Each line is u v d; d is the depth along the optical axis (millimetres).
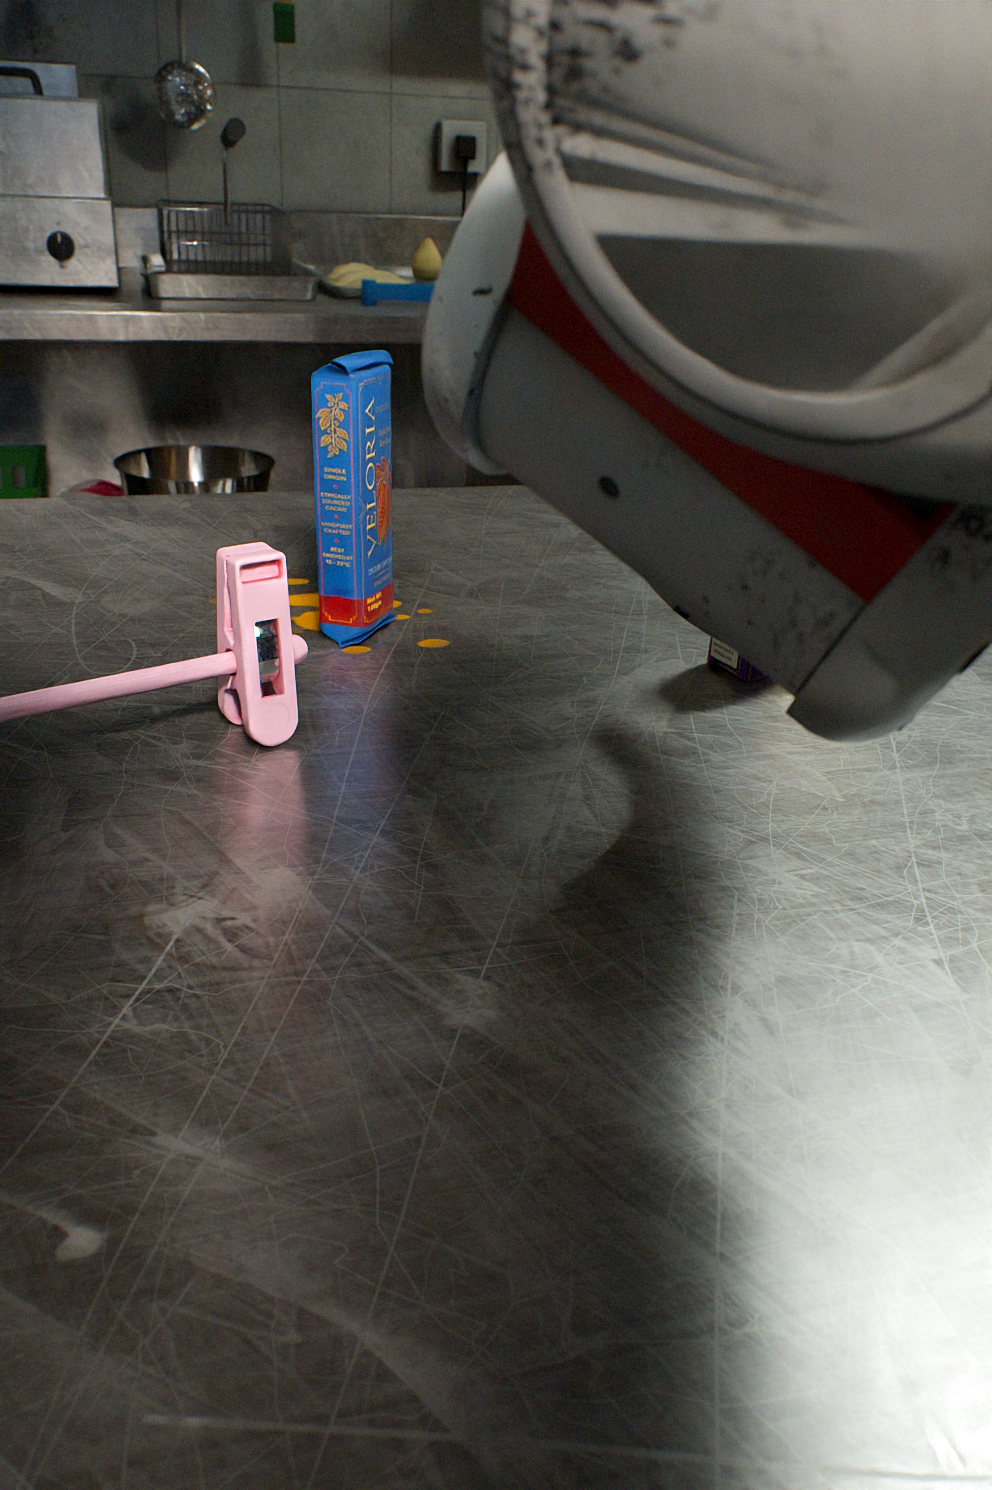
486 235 171
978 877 360
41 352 2188
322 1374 205
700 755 426
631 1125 261
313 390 464
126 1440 193
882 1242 235
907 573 158
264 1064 273
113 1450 191
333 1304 217
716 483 170
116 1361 205
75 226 1691
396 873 348
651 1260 229
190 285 1747
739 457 162
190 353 2258
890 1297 224
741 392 137
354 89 2160
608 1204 241
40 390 2214
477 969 308
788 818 388
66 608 531
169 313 1635
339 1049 279
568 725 444
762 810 392
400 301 1866
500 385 184
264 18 2076
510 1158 251
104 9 2008
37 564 584
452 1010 293
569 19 120
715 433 162
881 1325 218
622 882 349
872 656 166
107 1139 251
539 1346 211
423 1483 189
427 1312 216
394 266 2287
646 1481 190
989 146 102
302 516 680
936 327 116
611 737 436
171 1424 195
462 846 363
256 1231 231
